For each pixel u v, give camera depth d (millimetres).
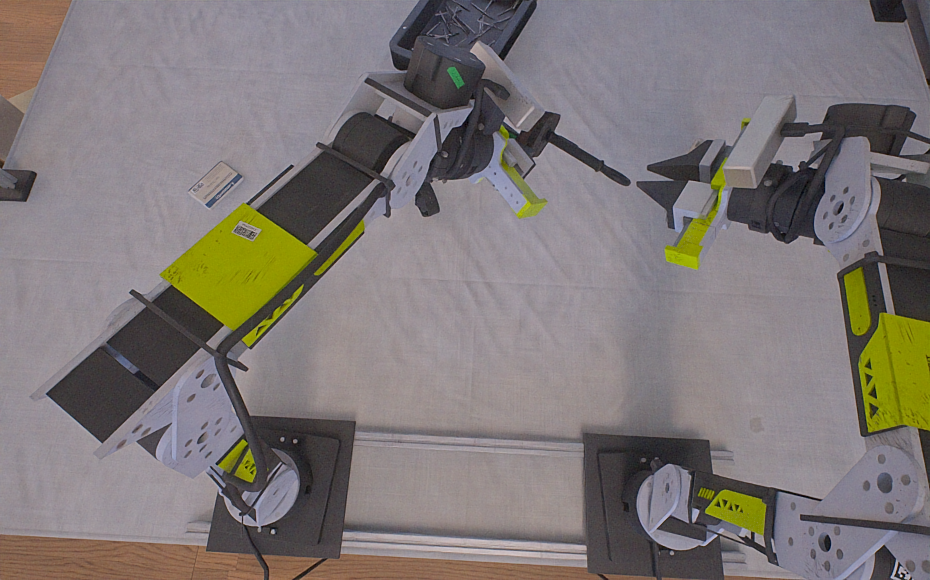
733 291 824
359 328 800
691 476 521
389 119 454
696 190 490
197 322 306
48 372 775
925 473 270
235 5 1027
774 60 985
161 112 938
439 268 835
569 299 818
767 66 980
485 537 696
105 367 288
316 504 675
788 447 742
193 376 290
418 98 404
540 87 961
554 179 893
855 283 343
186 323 305
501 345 792
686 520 519
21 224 859
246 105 944
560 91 958
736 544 699
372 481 724
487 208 873
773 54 990
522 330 800
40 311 807
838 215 376
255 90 956
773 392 769
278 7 1026
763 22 1018
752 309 814
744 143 418
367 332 798
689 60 984
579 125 932
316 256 319
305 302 814
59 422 750
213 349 285
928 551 254
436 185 888
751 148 411
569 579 1349
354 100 381
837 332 801
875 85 966
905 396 288
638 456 698
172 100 947
